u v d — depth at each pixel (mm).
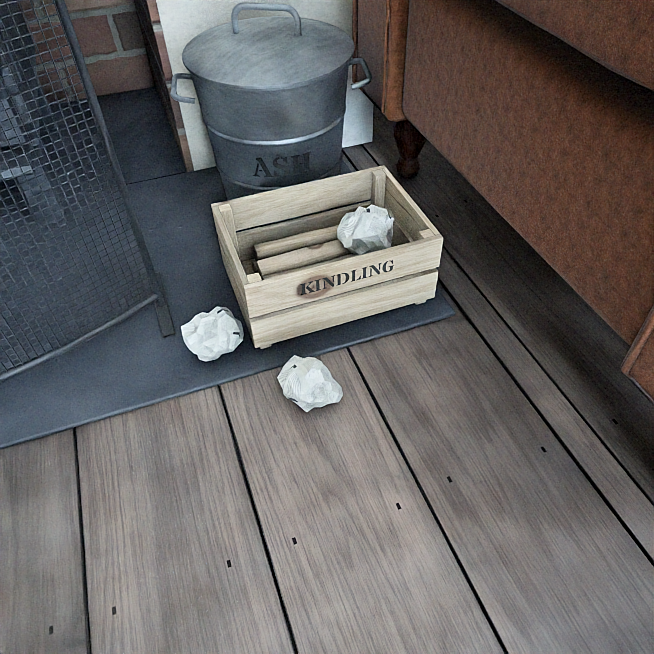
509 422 605
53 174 951
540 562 506
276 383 648
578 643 462
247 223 730
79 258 801
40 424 613
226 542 525
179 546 524
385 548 517
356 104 948
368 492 554
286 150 735
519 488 554
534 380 641
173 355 674
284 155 740
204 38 738
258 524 543
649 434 591
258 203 715
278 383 648
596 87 455
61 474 577
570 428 598
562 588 491
